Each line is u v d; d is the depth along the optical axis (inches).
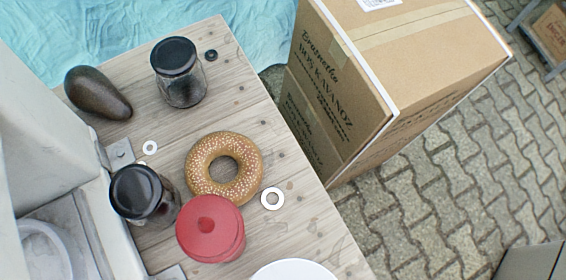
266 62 52.29
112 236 13.55
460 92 25.94
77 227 13.07
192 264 14.69
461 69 21.37
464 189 50.76
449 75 21.02
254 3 37.46
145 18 30.38
